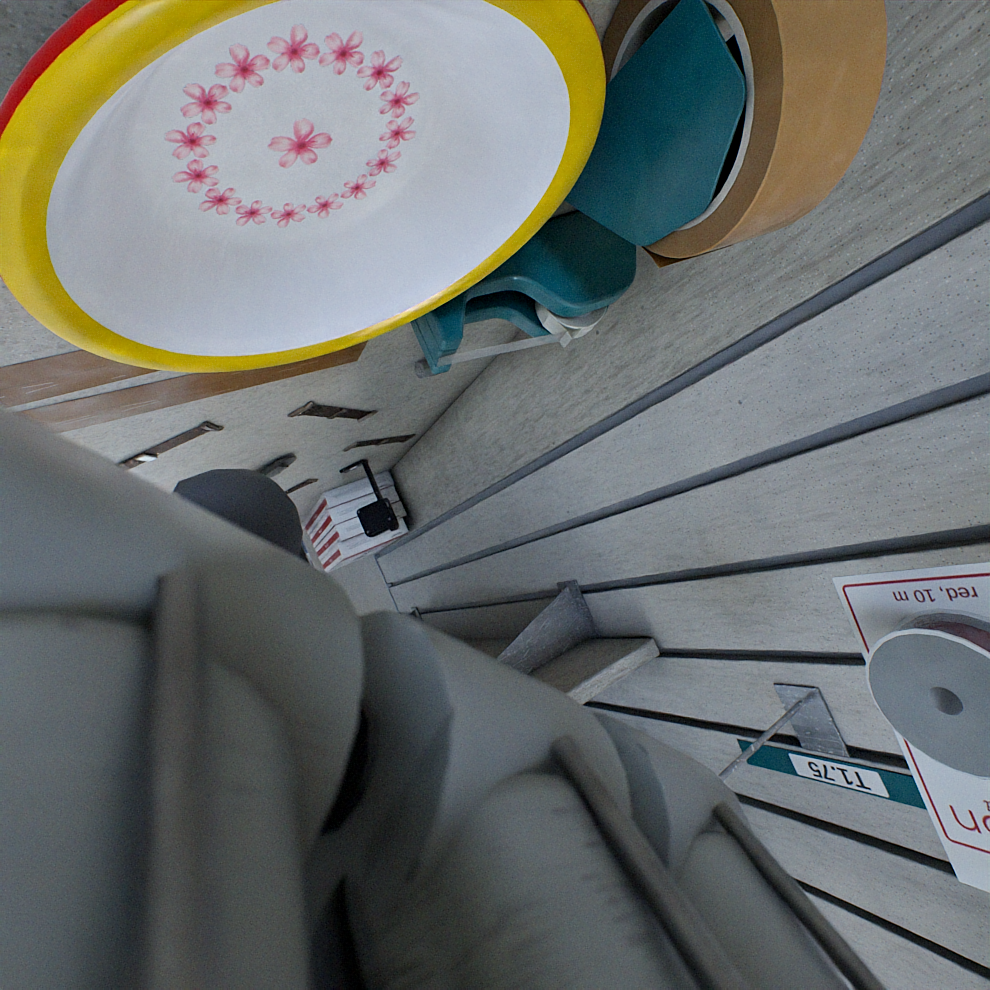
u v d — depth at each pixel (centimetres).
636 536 55.9
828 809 47.0
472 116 23.8
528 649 65.9
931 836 40.1
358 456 86.9
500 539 81.0
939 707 24.5
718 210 22.8
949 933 41.8
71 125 13.7
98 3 11.9
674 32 21.4
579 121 21.8
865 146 29.7
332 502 103.8
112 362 33.2
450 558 99.9
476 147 25.3
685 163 23.0
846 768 43.9
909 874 42.7
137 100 17.8
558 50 18.0
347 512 104.4
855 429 36.0
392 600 142.4
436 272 30.9
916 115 27.7
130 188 20.6
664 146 23.6
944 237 29.2
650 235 26.2
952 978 43.0
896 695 25.8
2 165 13.9
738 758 41.9
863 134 21.5
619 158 26.1
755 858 5.7
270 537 9.9
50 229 16.7
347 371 50.9
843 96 20.1
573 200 30.1
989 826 25.9
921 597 25.7
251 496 9.9
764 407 39.6
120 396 37.5
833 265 32.8
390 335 47.1
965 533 32.9
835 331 34.0
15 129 13.2
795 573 42.0
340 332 31.7
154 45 12.7
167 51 13.2
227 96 19.5
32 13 15.6
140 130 19.3
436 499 96.1
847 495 36.7
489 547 85.0
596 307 39.5
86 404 36.6
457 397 77.3
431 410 78.2
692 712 57.8
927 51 26.7
